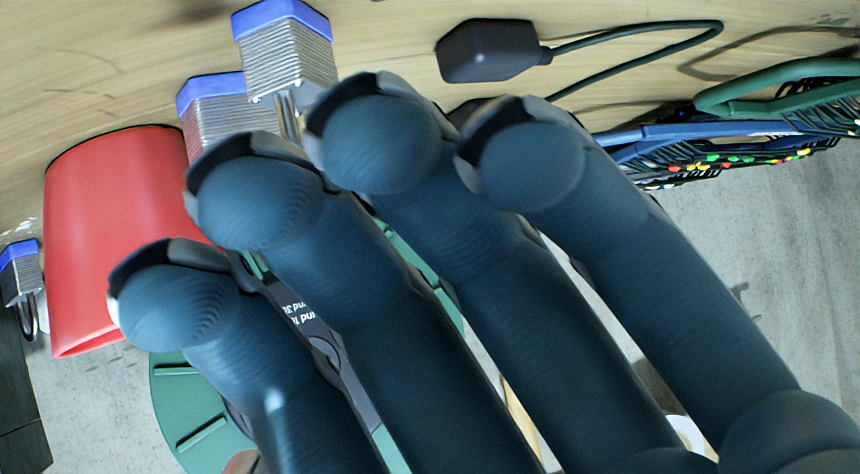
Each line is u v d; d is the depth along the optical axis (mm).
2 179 254
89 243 262
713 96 368
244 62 199
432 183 83
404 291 106
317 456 103
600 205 81
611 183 81
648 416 95
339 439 105
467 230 91
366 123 62
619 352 99
